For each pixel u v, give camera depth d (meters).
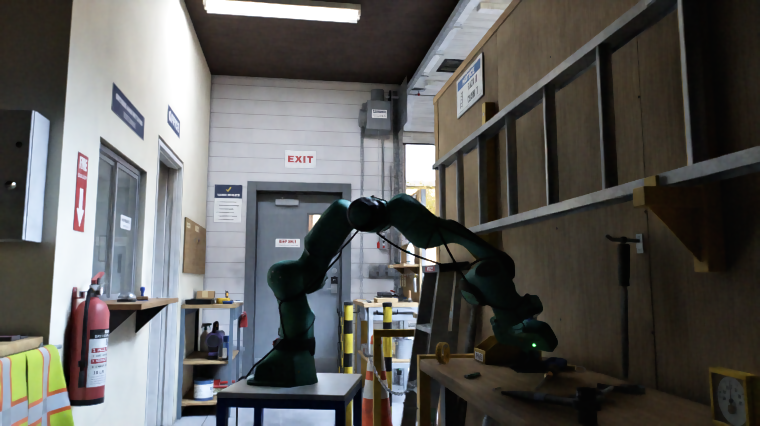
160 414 4.398
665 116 1.344
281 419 4.595
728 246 1.144
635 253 1.449
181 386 4.625
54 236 2.140
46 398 1.923
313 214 6.372
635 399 1.240
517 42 2.232
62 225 2.196
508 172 1.999
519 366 1.654
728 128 1.150
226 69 6.086
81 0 2.348
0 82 2.178
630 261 1.470
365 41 5.367
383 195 6.345
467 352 2.569
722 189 1.163
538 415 1.093
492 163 2.437
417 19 4.913
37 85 2.197
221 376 5.494
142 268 3.427
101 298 2.875
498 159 2.410
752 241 1.086
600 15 1.636
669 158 1.327
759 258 1.069
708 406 1.172
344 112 6.412
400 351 5.171
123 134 2.979
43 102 2.192
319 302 6.268
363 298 6.192
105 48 2.663
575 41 1.777
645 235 1.410
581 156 1.727
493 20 4.463
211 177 6.105
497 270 1.562
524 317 1.590
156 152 3.729
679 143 1.294
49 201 2.152
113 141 2.812
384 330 3.079
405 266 5.160
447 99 3.209
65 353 2.252
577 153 1.751
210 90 6.193
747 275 1.096
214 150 6.144
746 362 1.094
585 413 1.021
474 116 2.734
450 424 1.746
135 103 3.199
